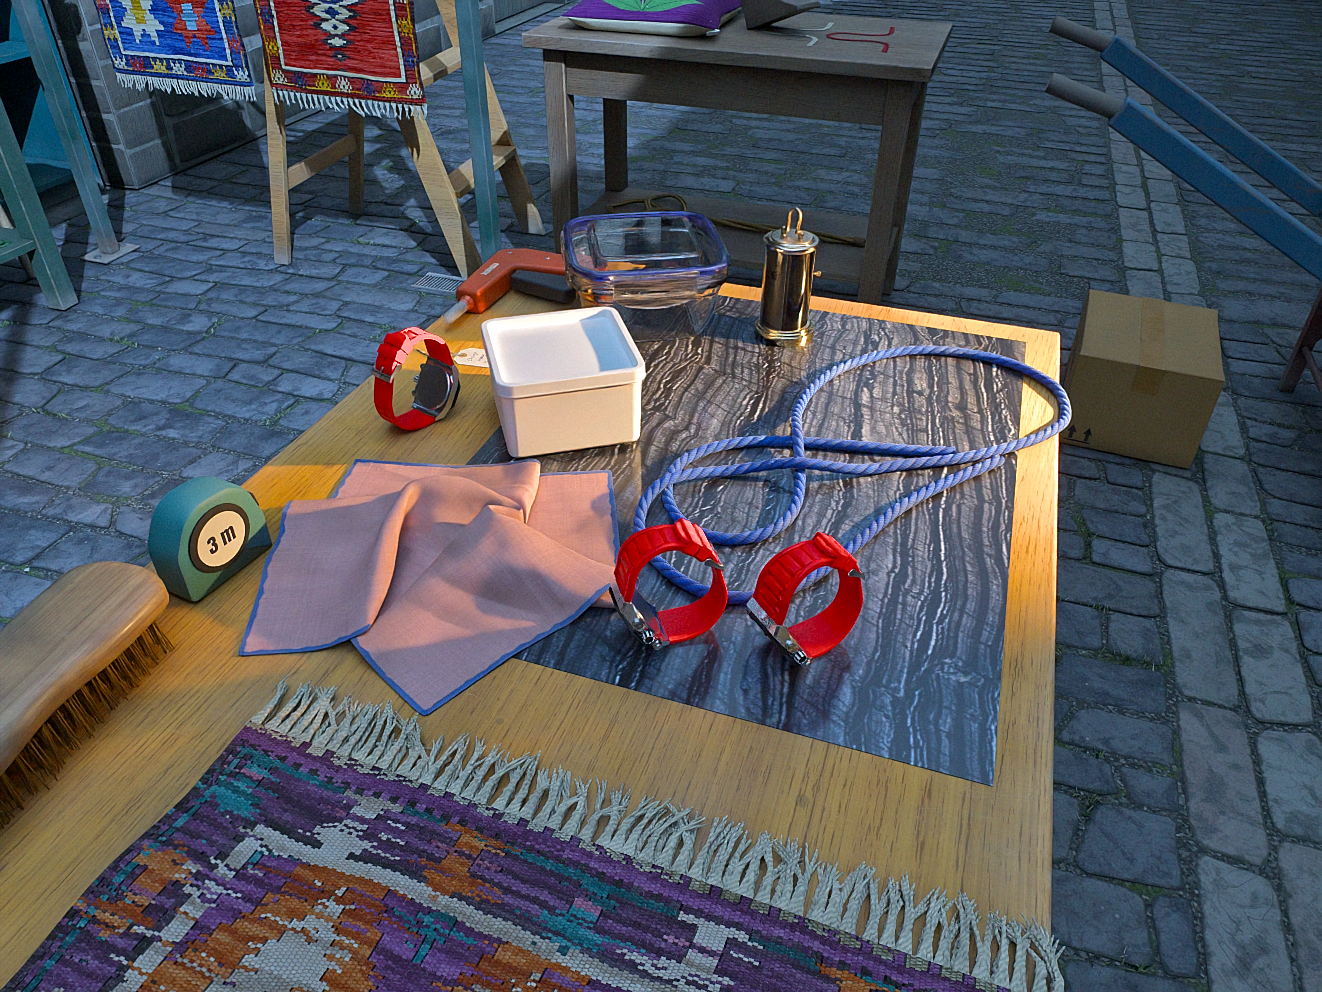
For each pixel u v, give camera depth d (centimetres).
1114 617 169.4
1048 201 340.2
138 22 245.2
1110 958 120.5
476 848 47.9
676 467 74.8
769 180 355.5
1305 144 397.6
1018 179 359.0
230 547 64.0
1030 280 285.8
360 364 240.6
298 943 44.0
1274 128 414.7
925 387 86.7
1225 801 138.9
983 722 55.7
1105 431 208.4
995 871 48.2
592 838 49.1
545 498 72.6
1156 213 330.5
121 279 280.1
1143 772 143.1
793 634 60.8
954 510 72.0
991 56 521.4
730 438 79.7
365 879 46.6
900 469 75.7
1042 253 302.4
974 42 550.7
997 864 48.5
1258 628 167.6
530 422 74.5
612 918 45.1
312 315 262.4
